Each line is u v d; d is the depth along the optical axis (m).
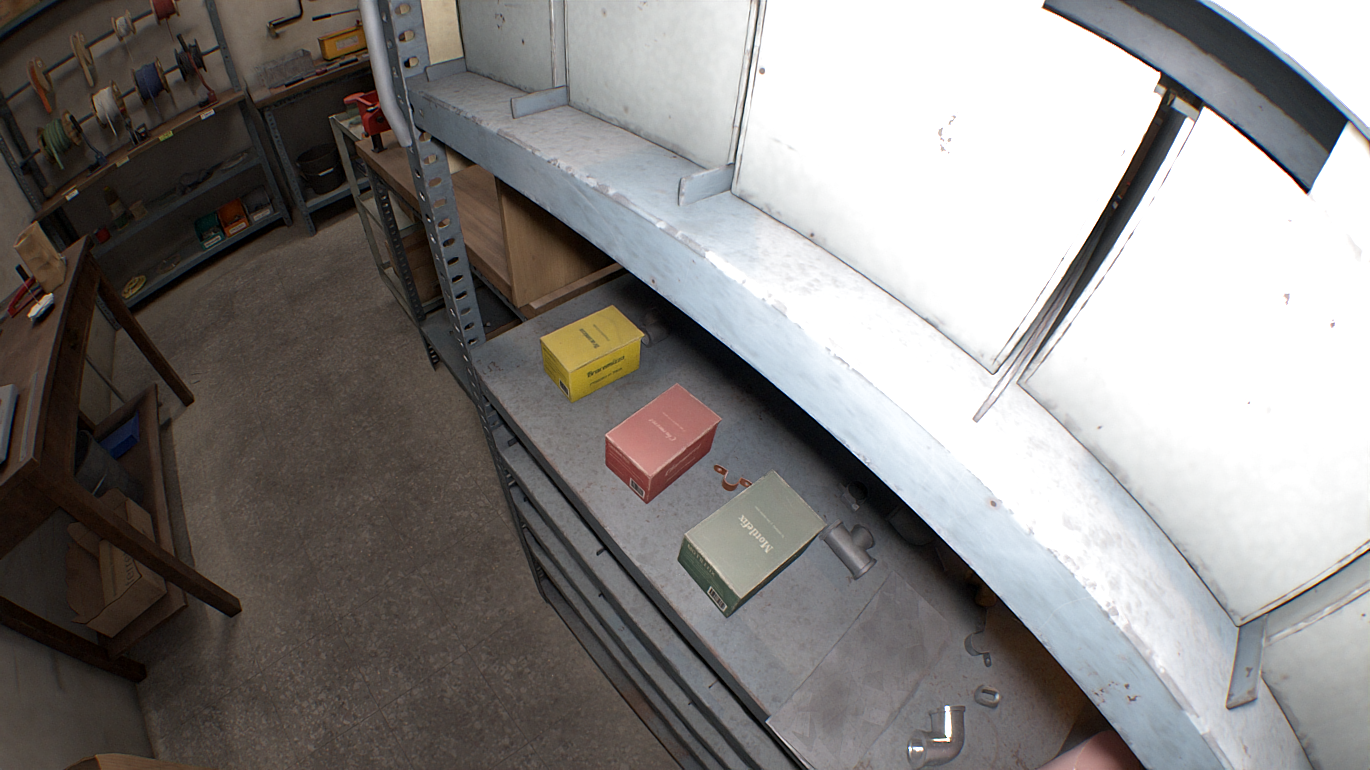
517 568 1.451
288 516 1.512
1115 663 0.113
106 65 1.312
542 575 1.331
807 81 0.154
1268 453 0.077
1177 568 0.116
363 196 1.695
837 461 0.562
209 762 1.048
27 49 0.899
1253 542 0.088
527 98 0.269
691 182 0.204
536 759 1.160
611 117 0.263
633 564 0.497
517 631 1.348
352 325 2.025
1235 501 0.092
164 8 1.252
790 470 0.553
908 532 0.485
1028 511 0.130
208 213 2.327
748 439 0.576
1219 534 0.101
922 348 0.167
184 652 1.220
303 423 1.727
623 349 0.584
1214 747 0.079
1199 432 0.100
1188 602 0.108
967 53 0.104
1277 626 0.081
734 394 0.612
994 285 0.142
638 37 0.210
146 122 1.694
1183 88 0.880
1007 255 0.132
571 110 0.284
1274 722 0.075
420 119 0.347
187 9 1.433
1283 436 0.071
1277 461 0.075
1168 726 0.096
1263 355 0.071
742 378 0.627
